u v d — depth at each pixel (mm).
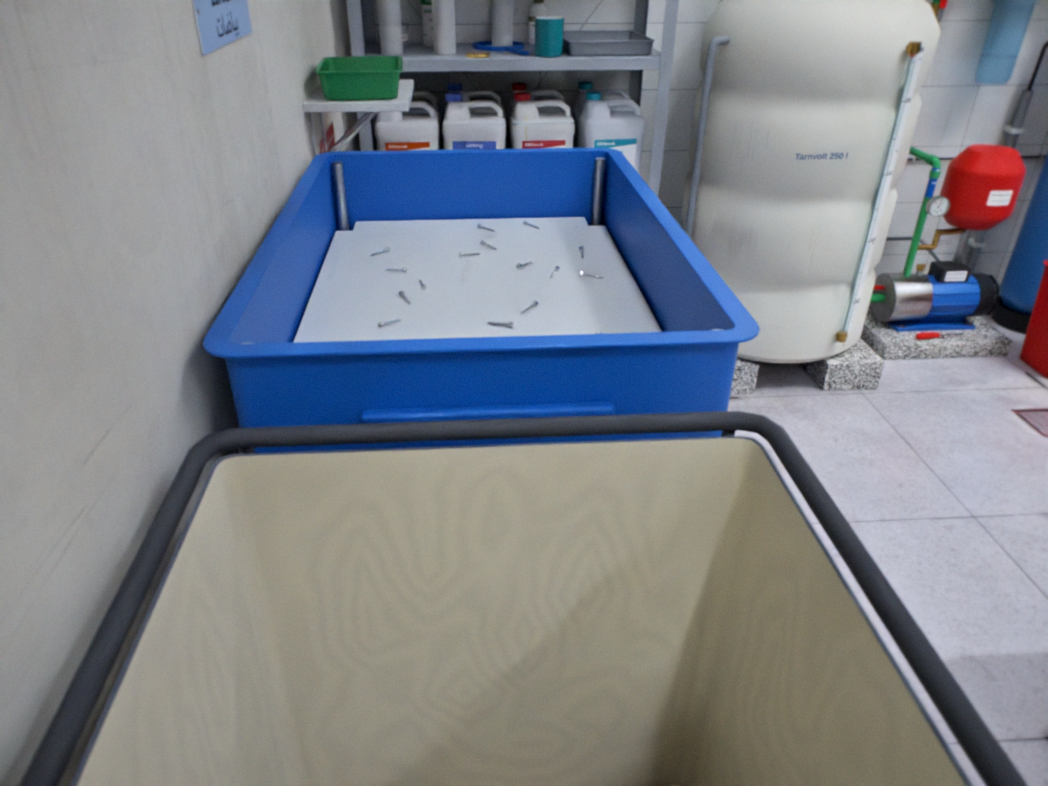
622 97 2571
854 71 1936
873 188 2124
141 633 598
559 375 901
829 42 1909
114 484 695
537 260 1470
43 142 595
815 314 2280
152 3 821
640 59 2135
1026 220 2704
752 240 2210
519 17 2428
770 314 2291
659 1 2431
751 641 863
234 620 831
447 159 1623
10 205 548
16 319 551
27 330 564
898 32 1914
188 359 893
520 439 943
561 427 818
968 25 2528
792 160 2066
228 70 1090
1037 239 2658
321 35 1877
